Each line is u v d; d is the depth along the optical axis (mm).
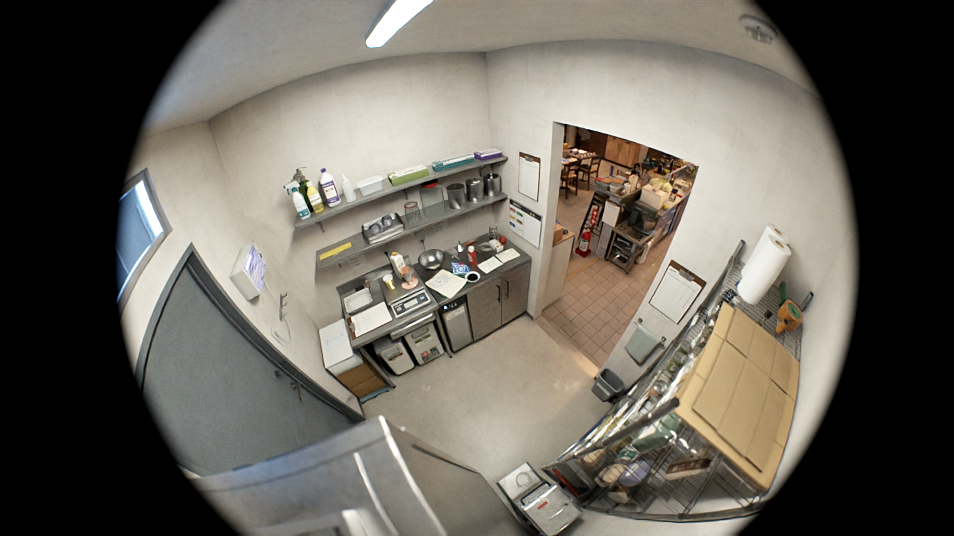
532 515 840
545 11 540
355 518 157
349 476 204
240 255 923
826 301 295
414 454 298
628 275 3068
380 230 1675
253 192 1113
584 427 1705
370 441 245
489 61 1519
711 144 683
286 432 770
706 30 322
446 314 1921
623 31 621
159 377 217
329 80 1070
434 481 286
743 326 458
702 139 708
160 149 310
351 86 1171
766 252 462
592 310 2678
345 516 146
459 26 724
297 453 212
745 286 555
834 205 259
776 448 183
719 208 759
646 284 2912
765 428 235
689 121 720
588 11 485
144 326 199
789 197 455
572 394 1956
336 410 1492
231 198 972
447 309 1890
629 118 955
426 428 1779
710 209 798
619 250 3116
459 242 2246
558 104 1259
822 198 310
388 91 1323
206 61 193
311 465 204
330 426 1245
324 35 468
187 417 264
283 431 753
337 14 354
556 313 2689
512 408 1908
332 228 1594
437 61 1369
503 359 2296
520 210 2026
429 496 217
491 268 2060
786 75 239
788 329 412
